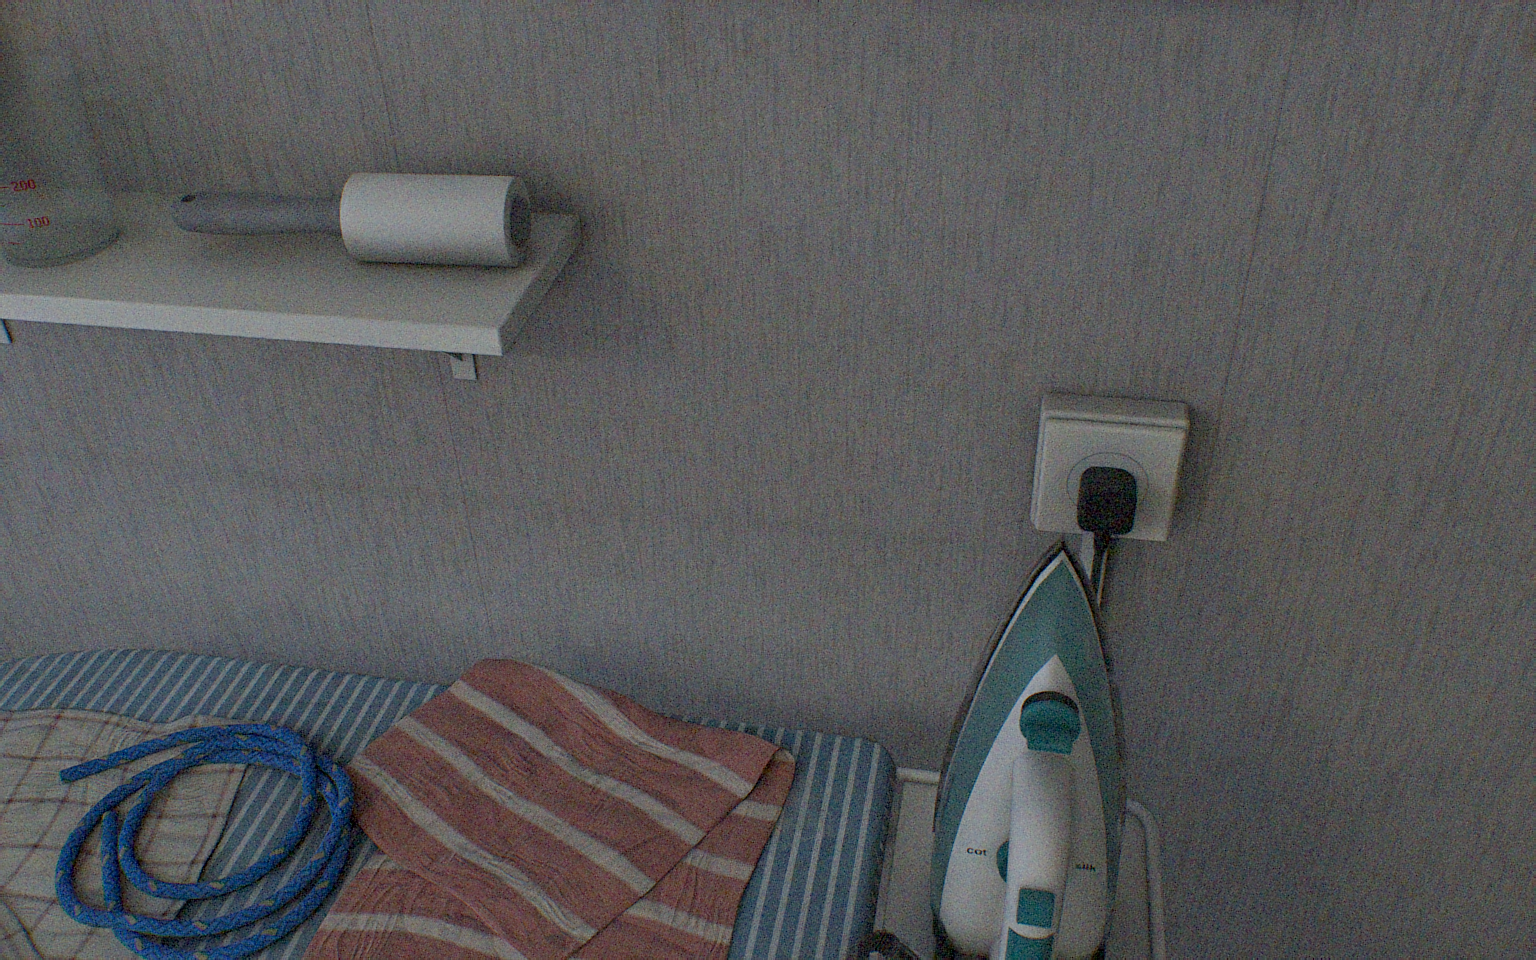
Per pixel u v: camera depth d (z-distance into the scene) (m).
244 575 1.119
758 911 0.831
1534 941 1.048
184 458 1.055
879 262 0.830
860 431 0.905
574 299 0.893
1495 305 0.764
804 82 0.774
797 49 0.764
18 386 1.048
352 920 0.837
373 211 0.774
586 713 0.953
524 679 0.990
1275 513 0.874
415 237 0.775
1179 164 0.756
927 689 1.029
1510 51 0.686
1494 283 0.757
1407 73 0.703
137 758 0.952
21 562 1.170
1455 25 0.685
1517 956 1.061
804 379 0.891
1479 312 0.768
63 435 1.069
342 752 0.955
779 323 0.870
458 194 0.769
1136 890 0.850
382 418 0.988
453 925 0.831
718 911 0.830
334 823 0.876
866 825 0.882
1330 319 0.790
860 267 0.835
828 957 0.802
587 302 0.892
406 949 0.819
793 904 0.834
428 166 0.858
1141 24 0.717
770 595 1.008
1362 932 1.082
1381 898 1.056
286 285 0.791
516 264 0.789
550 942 0.816
